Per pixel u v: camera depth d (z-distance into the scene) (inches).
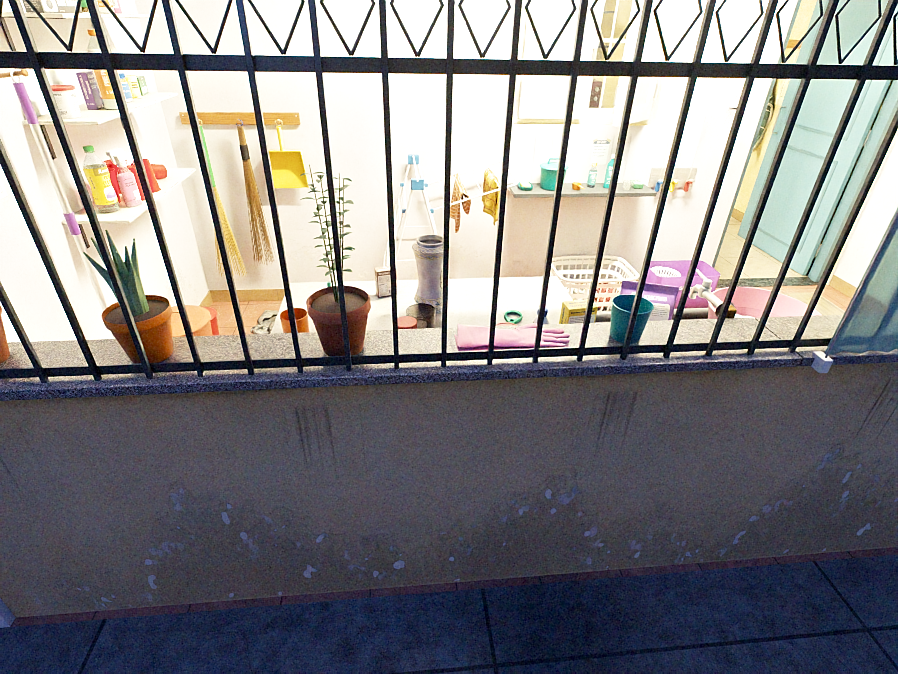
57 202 75.92
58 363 47.13
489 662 61.71
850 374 56.58
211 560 62.88
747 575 72.15
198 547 61.37
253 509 58.79
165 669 60.34
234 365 46.11
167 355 47.93
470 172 125.48
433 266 62.64
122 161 79.52
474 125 119.73
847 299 145.98
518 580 70.81
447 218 40.21
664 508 66.13
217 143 116.40
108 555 60.57
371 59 34.27
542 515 64.47
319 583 67.51
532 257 139.41
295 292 71.08
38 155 72.21
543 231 135.66
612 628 65.47
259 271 133.88
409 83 113.67
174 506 57.30
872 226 139.36
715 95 121.41
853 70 37.68
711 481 64.14
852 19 138.38
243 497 57.60
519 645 63.46
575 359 49.38
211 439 52.66
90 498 55.41
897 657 63.14
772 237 170.38
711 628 65.72
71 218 71.65
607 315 80.69
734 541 71.66
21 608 64.26
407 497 60.25
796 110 38.36
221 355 48.76
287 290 42.17
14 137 67.75
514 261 139.52
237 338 51.36
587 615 66.83
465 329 52.52
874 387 58.04
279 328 62.86
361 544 64.05
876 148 134.41
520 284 74.65
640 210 135.15
